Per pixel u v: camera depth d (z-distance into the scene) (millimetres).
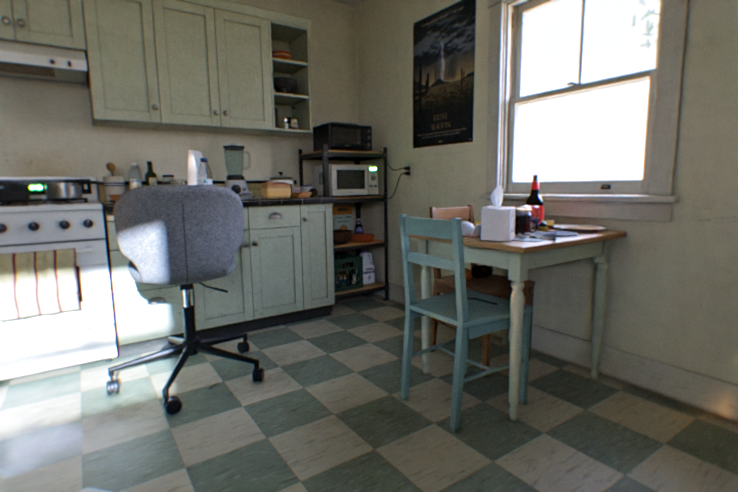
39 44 2330
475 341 2690
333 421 1798
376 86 3609
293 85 3201
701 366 1851
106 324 2371
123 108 2572
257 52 2986
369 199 3484
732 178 1706
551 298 2422
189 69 2753
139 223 1807
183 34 2713
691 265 1848
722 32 1692
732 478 1417
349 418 1819
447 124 2965
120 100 2559
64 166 2707
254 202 2757
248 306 2843
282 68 3275
